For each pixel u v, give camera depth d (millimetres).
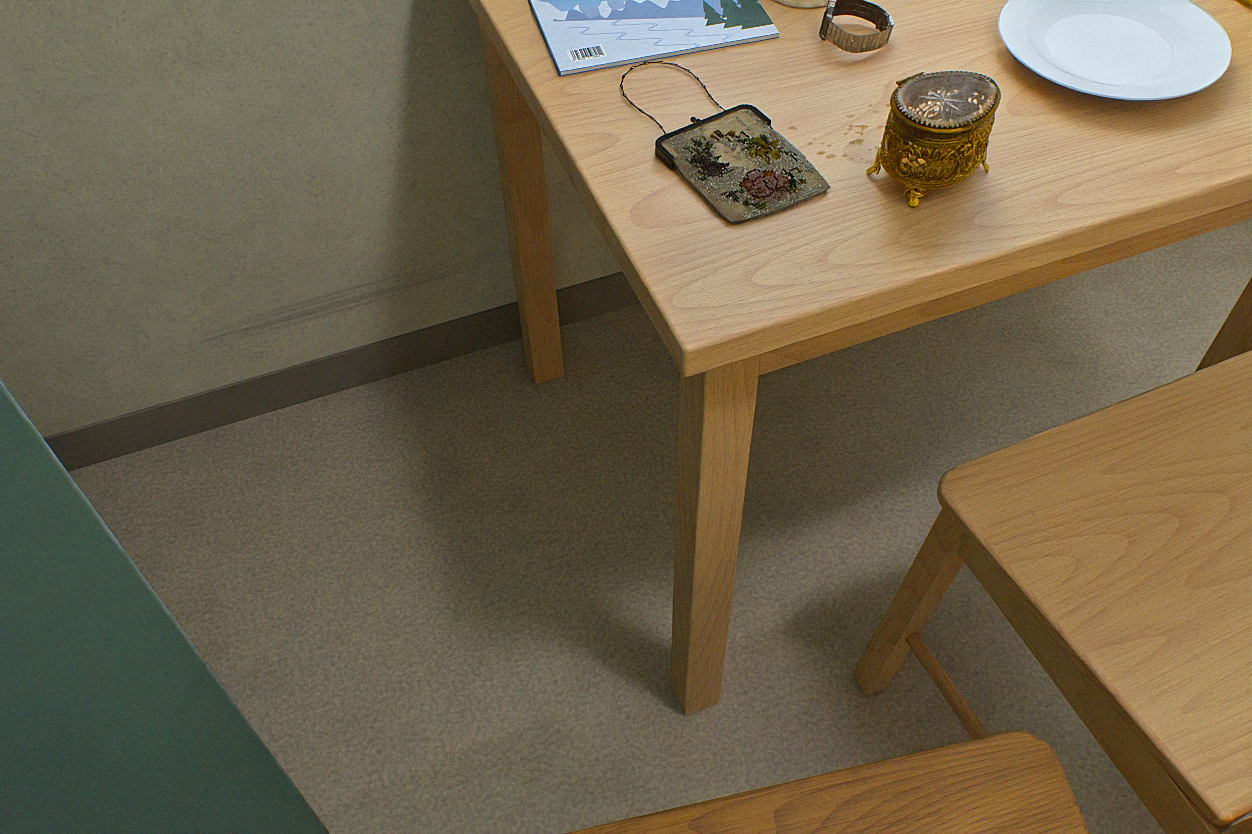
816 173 866
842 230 831
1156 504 999
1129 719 877
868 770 848
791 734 1343
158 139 1295
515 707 1374
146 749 885
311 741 1351
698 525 1015
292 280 1525
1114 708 890
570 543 1527
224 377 1611
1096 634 917
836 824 822
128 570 749
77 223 1337
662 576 1490
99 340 1478
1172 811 870
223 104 1293
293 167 1392
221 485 1604
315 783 1317
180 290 1467
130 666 810
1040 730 1340
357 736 1354
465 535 1539
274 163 1377
